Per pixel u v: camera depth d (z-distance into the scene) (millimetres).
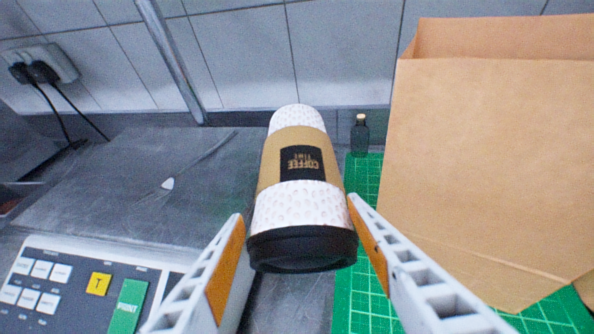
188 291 81
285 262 122
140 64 556
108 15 489
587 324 271
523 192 180
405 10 385
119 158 426
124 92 626
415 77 162
